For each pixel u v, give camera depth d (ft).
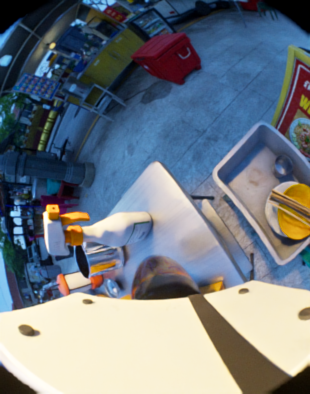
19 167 3.420
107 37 2.840
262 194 1.254
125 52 3.808
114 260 1.046
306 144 0.905
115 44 3.149
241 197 1.421
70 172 5.571
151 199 1.022
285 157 0.892
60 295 4.111
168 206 0.929
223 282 0.651
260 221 1.253
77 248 1.050
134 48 3.742
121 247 1.208
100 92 5.403
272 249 0.870
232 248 1.867
